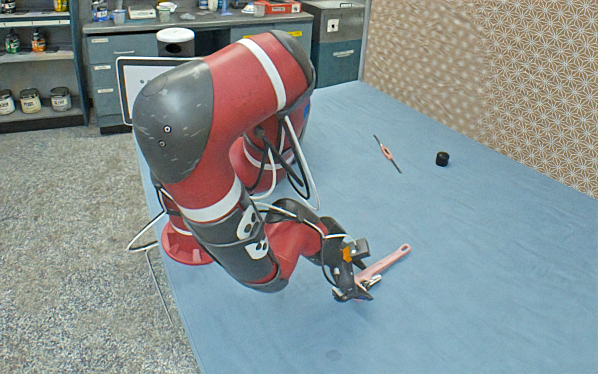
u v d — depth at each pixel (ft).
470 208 3.172
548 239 2.630
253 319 1.778
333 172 3.720
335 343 1.670
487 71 4.475
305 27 9.922
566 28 3.589
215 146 1.059
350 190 3.420
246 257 1.248
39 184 4.703
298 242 1.760
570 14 3.548
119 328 2.751
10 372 1.668
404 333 1.768
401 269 2.377
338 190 3.403
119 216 4.671
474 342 1.663
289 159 1.947
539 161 3.797
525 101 4.007
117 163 6.050
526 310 1.882
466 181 3.652
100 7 6.711
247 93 1.142
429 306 2.001
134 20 7.348
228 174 1.166
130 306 3.117
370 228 2.863
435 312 1.944
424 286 2.197
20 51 6.053
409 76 5.659
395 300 2.061
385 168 3.878
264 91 1.189
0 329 2.047
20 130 5.962
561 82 3.628
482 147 4.422
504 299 2.014
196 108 1.004
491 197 3.343
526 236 2.705
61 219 4.144
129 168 6.005
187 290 1.898
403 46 5.758
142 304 3.208
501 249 2.567
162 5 8.073
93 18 6.700
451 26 4.961
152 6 8.711
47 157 5.504
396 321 1.870
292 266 1.626
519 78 4.085
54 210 4.267
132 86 2.006
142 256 4.012
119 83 1.969
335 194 3.331
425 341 1.699
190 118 0.983
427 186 3.556
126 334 2.705
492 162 4.047
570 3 3.546
